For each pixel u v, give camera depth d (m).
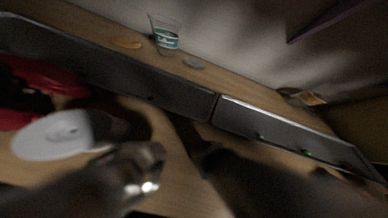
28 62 0.086
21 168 0.086
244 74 0.380
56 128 0.079
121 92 0.152
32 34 0.181
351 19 0.188
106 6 0.295
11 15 0.188
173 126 0.158
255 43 0.272
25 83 0.089
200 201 0.110
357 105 0.338
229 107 0.230
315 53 0.253
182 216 0.099
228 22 0.246
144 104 0.167
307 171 0.187
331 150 0.252
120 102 0.155
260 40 0.262
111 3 0.283
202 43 0.315
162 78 0.220
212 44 0.309
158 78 0.215
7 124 0.080
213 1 0.219
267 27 0.233
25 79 0.085
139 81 0.192
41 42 0.176
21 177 0.083
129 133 0.131
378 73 0.254
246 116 0.229
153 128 0.146
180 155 0.134
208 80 0.285
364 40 0.208
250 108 0.256
